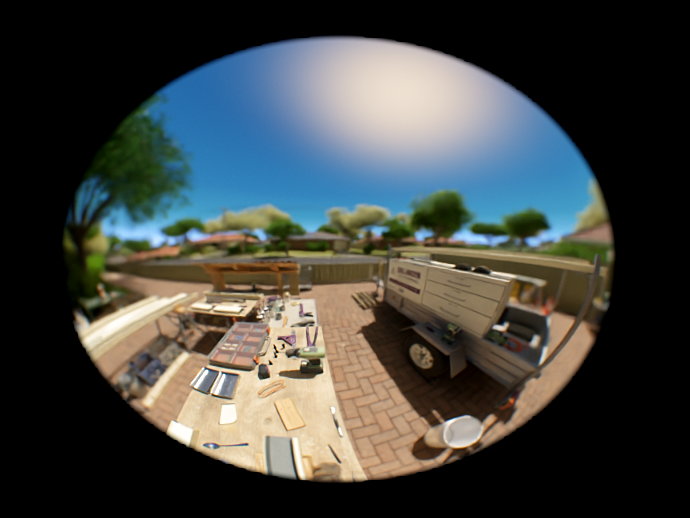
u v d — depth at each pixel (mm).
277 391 282
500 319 771
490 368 294
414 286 1362
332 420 156
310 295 3234
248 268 2020
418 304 1267
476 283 665
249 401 185
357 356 1196
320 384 357
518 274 1875
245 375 330
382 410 411
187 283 3008
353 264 4504
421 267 1269
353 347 1367
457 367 487
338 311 2412
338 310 2455
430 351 770
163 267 2776
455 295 837
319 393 302
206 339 1046
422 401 415
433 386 558
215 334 1216
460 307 766
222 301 1190
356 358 1158
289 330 795
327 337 1584
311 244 21493
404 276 1553
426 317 1142
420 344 919
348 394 636
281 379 339
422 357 841
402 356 1113
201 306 915
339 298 3087
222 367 329
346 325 1912
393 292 1776
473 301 664
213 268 1676
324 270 4336
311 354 412
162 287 2145
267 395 241
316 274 4298
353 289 3783
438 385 550
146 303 559
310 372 423
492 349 379
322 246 22168
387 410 401
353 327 1850
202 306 921
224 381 245
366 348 1339
